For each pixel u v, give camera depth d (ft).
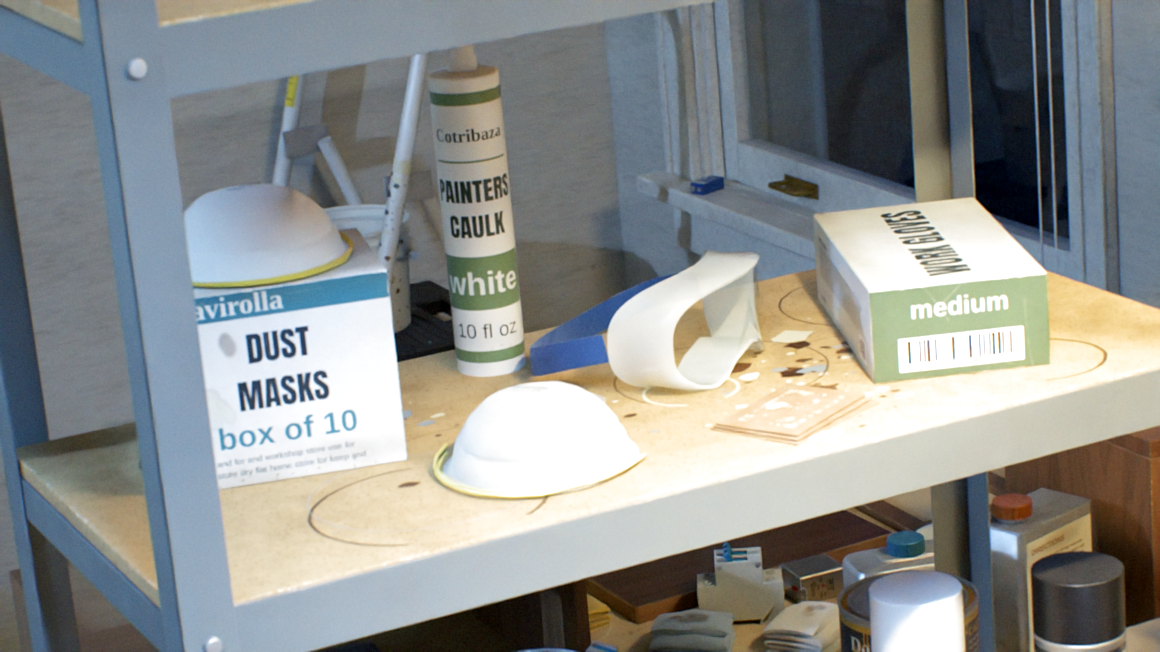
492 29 5.363
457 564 5.592
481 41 5.358
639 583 9.183
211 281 5.958
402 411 6.422
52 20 5.327
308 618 5.472
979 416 6.081
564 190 14.485
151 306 5.176
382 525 5.727
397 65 13.915
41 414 6.425
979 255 6.454
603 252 14.668
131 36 5.043
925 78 7.284
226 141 13.608
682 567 9.284
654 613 9.030
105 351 13.576
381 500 5.869
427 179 12.524
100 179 13.370
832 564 9.098
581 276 14.643
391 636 8.973
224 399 5.963
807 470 5.914
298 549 5.637
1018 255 6.426
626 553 5.761
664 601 9.038
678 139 13.777
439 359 6.779
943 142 7.354
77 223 13.368
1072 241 10.961
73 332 13.482
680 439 6.076
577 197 14.527
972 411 6.088
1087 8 10.562
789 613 8.739
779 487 5.892
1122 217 10.730
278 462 6.027
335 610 5.494
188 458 5.277
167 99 5.100
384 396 6.043
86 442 6.402
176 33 5.087
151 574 5.574
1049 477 8.759
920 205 6.919
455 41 5.334
